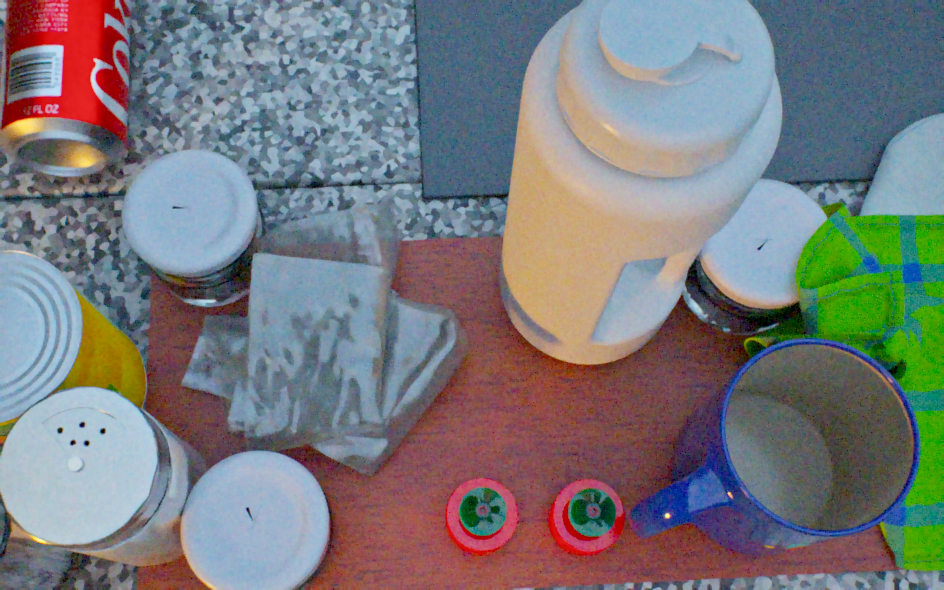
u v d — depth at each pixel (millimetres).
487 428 531
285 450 527
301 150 579
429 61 592
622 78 329
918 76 592
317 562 459
